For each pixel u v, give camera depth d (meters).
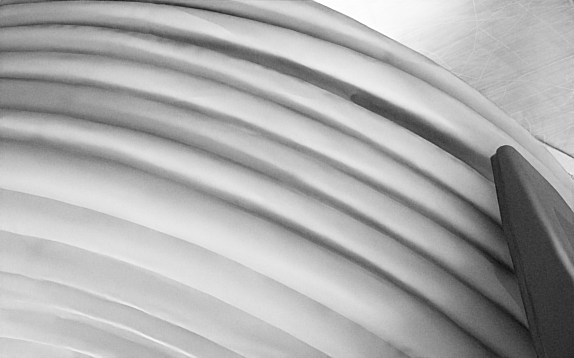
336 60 0.115
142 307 0.107
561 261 0.092
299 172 0.105
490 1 0.226
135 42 0.116
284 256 0.098
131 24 0.120
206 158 0.103
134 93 0.111
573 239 0.105
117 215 0.102
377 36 0.121
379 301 0.099
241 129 0.108
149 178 0.101
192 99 0.109
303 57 0.115
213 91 0.110
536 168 0.121
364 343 0.101
